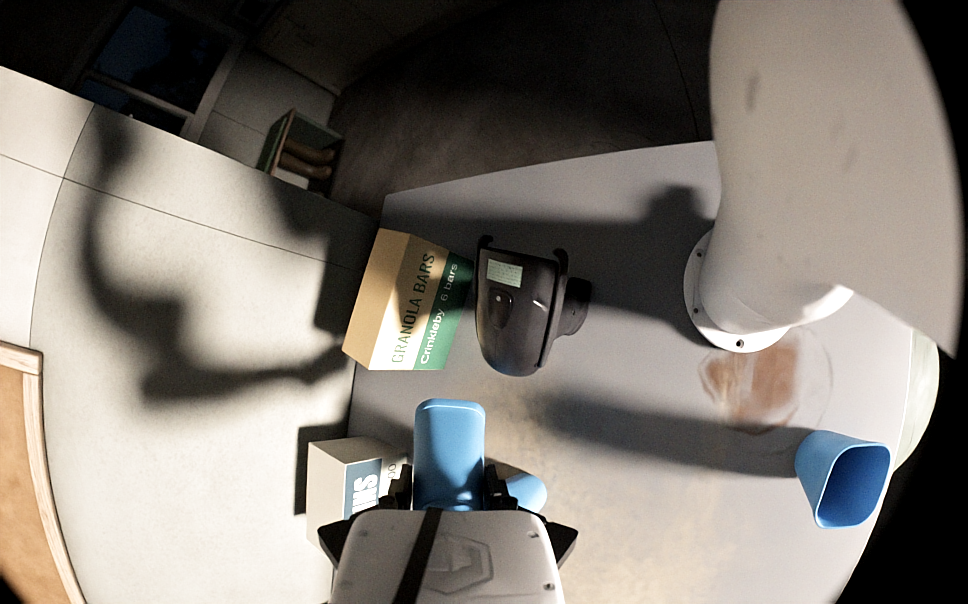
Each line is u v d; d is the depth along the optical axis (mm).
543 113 1286
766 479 156
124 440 260
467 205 476
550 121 1255
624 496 243
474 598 83
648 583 184
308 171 2300
